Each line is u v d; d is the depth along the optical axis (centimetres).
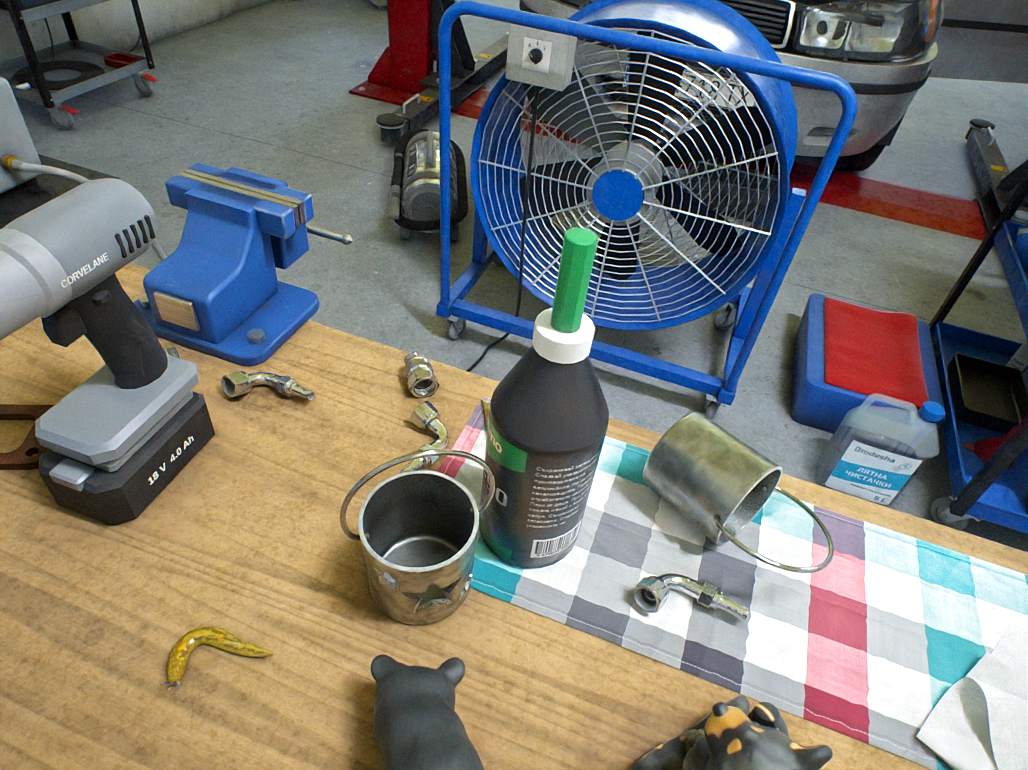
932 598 55.2
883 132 275.5
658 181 171.9
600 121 180.6
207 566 51.7
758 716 40.7
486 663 48.1
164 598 49.5
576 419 43.7
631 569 54.7
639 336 219.6
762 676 49.1
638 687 47.8
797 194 167.1
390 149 304.5
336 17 441.2
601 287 205.3
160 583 50.3
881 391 183.9
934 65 356.5
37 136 283.4
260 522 54.9
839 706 48.0
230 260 67.9
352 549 53.9
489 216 187.2
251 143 296.5
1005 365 196.6
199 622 48.4
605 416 45.9
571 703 46.6
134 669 45.6
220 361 68.4
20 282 40.0
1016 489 167.4
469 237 255.1
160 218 245.6
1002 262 178.5
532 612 51.3
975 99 435.3
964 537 60.3
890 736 46.8
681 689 48.0
